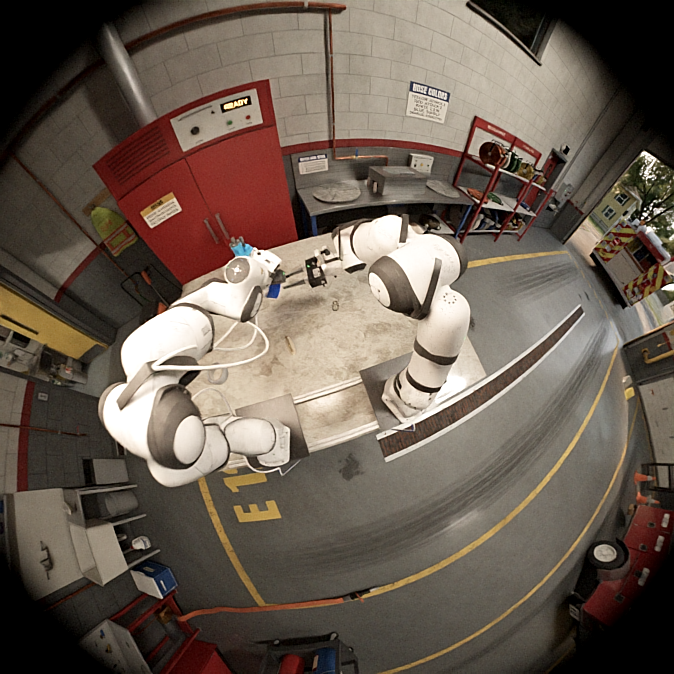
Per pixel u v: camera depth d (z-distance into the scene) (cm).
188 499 128.5
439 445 150.2
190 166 70.0
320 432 84.3
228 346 100.9
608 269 211.1
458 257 30.9
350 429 84.6
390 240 34.8
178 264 130.8
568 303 211.3
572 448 121.4
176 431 17.9
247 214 122.6
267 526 124.7
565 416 141.1
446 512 123.9
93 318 155.5
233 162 82.0
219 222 113.3
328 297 110.6
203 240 124.6
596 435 116.1
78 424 95.8
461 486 132.6
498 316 198.5
